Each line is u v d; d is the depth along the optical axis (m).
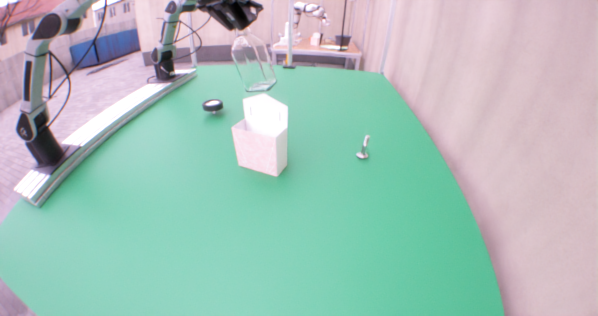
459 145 0.523
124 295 0.214
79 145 0.437
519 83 0.300
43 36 0.194
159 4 3.750
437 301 0.234
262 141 0.399
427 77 0.732
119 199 0.367
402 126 0.647
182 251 0.297
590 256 0.111
